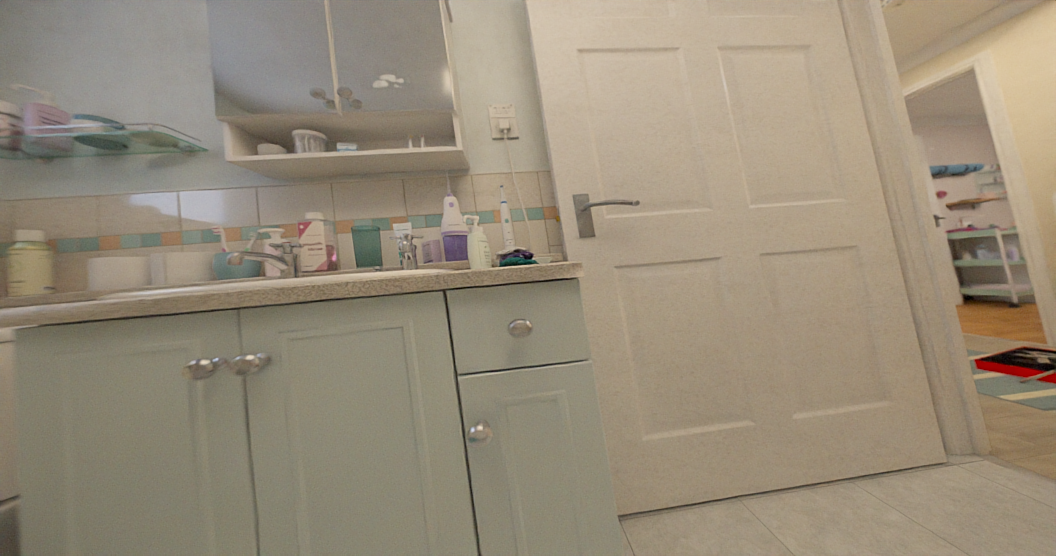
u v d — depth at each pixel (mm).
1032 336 1607
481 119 889
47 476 344
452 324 396
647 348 723
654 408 714
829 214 793
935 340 811
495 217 861
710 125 785
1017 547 550
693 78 792
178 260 677
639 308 730
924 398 772
